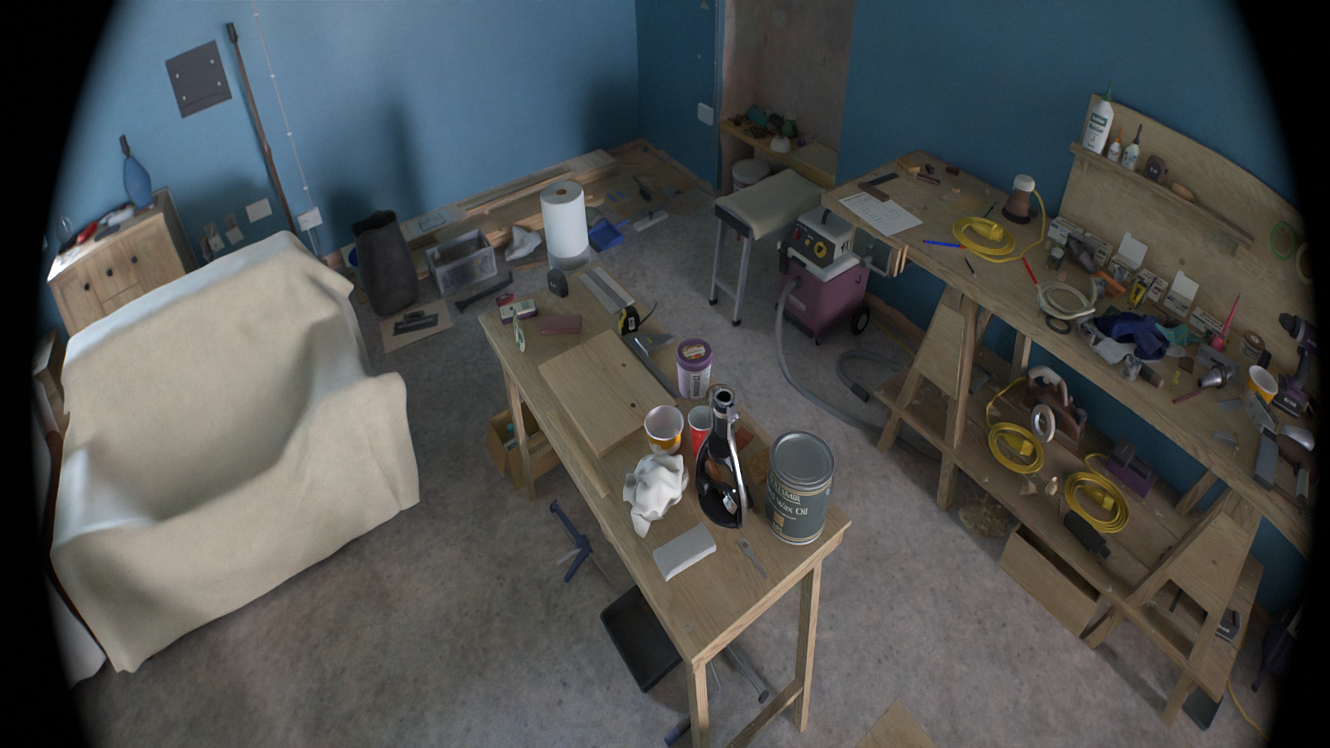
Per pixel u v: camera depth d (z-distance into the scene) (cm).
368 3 339.0
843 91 356.5
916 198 242.2
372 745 189.3
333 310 243.5
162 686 198.5
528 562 237.1
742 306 351.1
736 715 195.7
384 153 384.3
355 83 354.3
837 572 230.7
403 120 382.9
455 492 261.9
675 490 144.9
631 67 471.5
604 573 229.0
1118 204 205.6
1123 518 207.8
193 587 198.6
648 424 161.8
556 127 454.5
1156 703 187.6
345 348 227.9
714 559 137.3
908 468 264.8
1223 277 179.6
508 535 246.0
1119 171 194.4
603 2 433.1
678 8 405.9
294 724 192.8
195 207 323.6
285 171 349.6
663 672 201.7
